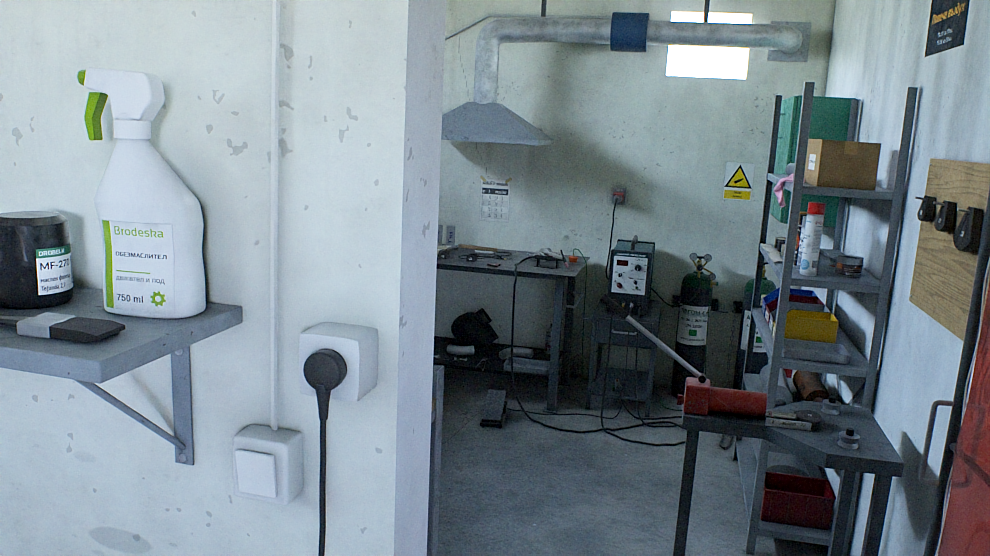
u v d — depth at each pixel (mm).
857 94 3828
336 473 841
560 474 3902
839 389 3634
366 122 761
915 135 2794
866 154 2890
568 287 5156
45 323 675
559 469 3959
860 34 3866
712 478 3934
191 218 757
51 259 770
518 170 5293
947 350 2274
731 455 4232
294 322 820
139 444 899
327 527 857
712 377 5229
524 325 5481
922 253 2560
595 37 4765
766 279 4885
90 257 869
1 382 935
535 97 5176
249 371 845
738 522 3490
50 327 671
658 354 5290
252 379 846
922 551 2298
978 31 2237
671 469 4020
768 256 3522
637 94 5016
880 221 3184
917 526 2368
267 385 842
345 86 760
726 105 4898
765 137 4876
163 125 816
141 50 807
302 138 781
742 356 4955
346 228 787
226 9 775
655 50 4940
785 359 3081
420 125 798
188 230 753
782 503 3229
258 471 806
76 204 861
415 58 764
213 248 828
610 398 5052
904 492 2530
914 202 2738
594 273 5295
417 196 810
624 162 5114
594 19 4777
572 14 5022
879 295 2918
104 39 815
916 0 2910
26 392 928
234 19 775
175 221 742
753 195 4957
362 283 793
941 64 2558
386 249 780
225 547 896
